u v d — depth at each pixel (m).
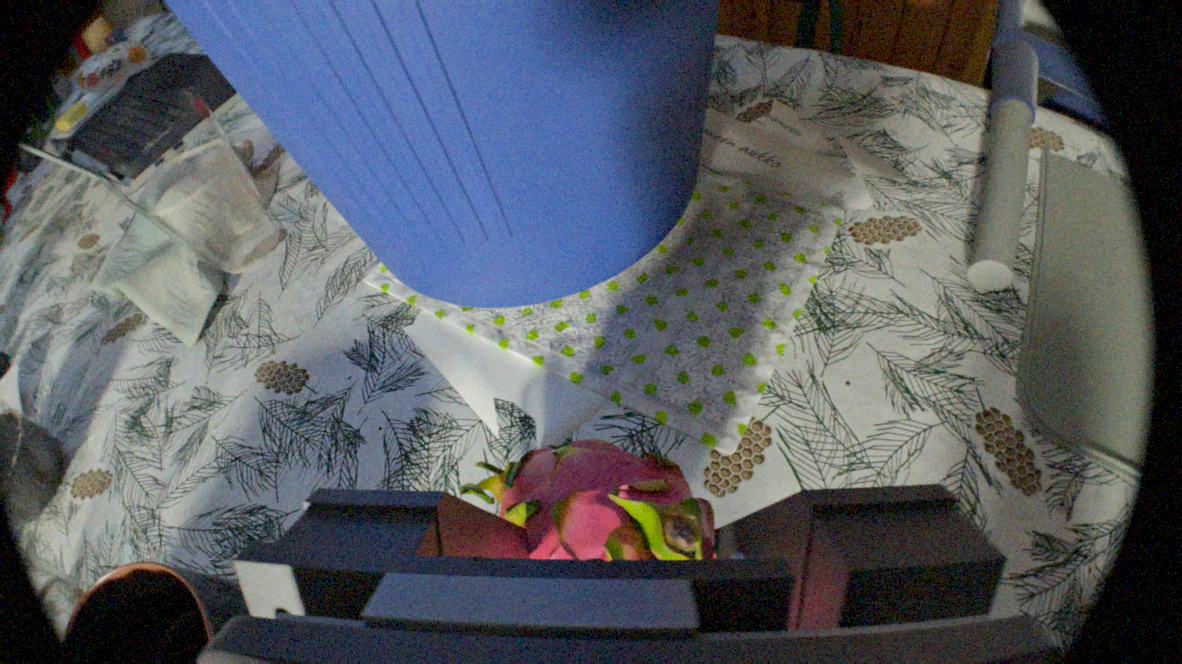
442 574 0.066
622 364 0.284
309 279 0.377
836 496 0.081
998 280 0.259
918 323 0.269
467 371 0.305
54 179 0.625
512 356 0.305
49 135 0.705
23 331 0.435
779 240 0.311
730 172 0.356
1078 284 0.259
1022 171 0.281
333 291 0.365
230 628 0.056
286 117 0.199
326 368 0.328
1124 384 0.223
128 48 0.726
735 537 0.134
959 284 0.276
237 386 0.333
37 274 0.487
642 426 0.267
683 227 0.330
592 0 0.166
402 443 0.287
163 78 0.672
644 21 0.184
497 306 0.302
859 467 0.235
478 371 0.304
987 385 0.242
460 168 0.209
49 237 0.525
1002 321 0.259
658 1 0.182
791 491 0.236
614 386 0.277
